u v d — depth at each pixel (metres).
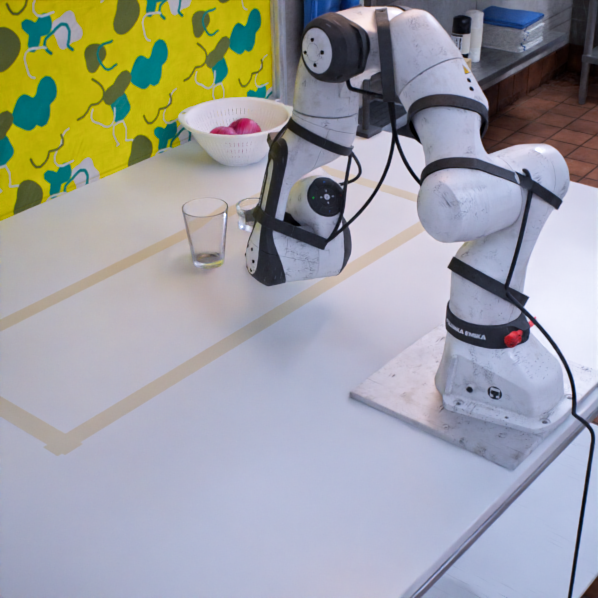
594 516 2.350
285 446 1.600
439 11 4.503
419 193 1.504
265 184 1.810
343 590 1.344
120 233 2.237
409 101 1.556
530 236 1.556
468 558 2.246
